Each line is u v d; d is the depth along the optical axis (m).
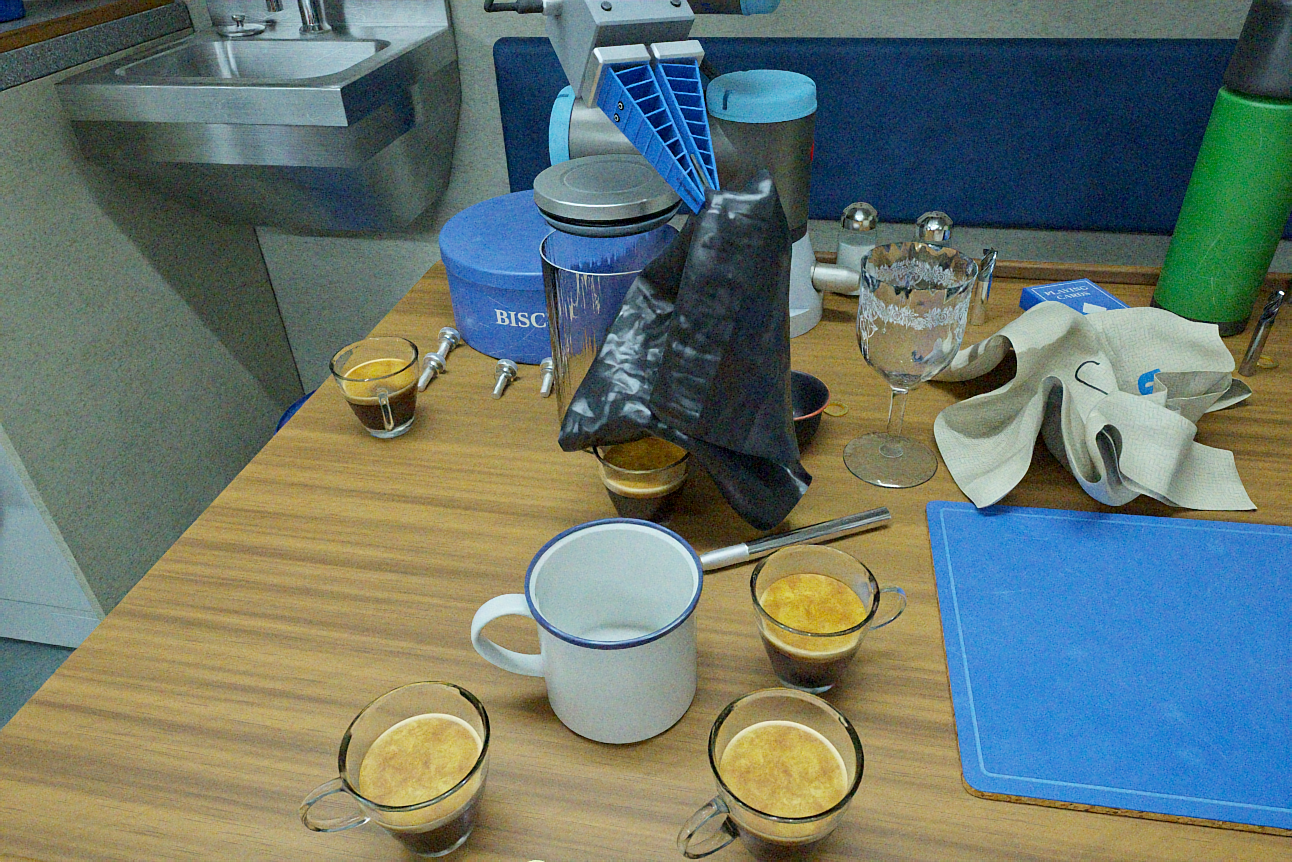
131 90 1.115
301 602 0.544
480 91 1.400
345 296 1.676
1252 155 0.678
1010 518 0.573
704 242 0.475
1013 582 0.527
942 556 0.547
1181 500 0.578
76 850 0.417
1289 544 0.544
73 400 1.261
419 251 1.588
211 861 0.410
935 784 0.428
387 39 1.276
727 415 0.510
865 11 1.228
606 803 0.426
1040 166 1.249
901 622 0.512
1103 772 0.423
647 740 0.454
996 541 0.556
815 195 1.336
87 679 0.501
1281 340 0.754
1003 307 0.821
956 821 0.412
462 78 1.394
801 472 0.542
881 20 1.230
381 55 1.190
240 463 1.643
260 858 0.410
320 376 1.800
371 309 1.681
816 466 0.636
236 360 1.607
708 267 0.479
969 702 0.458
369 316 1.691
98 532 1.326
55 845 0.419
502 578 0.554
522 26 1.331
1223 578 0.523
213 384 1.551
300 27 1.332
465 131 1.443
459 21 1.346
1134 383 0.648
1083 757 0.430
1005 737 0.440
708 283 0.482
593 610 0.504
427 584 0.552
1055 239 1.351
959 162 1.268
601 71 0.494
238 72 1.347
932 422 0.675
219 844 0.416
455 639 0.515
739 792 0.378
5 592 1.427
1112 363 0.665
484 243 0.765
